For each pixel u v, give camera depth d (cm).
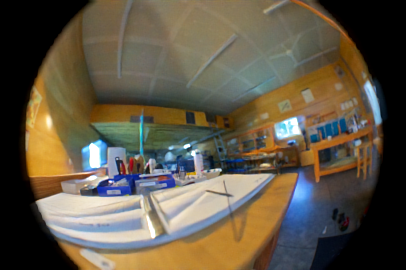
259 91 414.0
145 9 57.8
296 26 67.5
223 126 555.6
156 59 202.8
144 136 491.1
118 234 9.0
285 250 34.3
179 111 422.4
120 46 114.2
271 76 302.5
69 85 63.1
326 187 82.4
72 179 23.2
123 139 466.6
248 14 89.4
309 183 136.3
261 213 16.9
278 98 383.3
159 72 253.0
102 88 213.8
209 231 14.9
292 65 218.1
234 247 9.4
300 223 57.6
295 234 46.7
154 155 950.0
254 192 29.7
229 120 599.7
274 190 26.4
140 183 43.0
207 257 8.0
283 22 77.0
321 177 124.6
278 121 396.2
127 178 51.9
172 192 39.2
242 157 352.2
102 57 115.3
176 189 43.8
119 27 69.8
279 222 12.1
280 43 147.6
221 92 414.7
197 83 340.5
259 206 20.3
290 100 334.4
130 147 705.9
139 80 258.4
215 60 242.0
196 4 73.9
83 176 37.7
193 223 16.2
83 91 131.9
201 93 407.0
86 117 180.4
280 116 385.8
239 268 5.1
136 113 316.9
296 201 106.6
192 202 27.5
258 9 68.4
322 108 210.1
